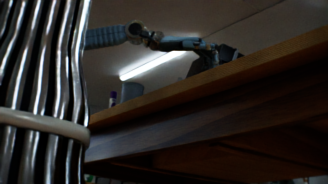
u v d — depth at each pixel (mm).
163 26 3723
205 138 938
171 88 1003
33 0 760
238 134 864
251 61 804
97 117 1289
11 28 700
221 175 1511
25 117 620
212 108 949
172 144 1032
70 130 658
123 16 3584
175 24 3673
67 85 692
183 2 3305
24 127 622
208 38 3896
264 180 1614
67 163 647
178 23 3651
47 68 687
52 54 738
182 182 2049
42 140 649
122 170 1853
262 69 804
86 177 3105
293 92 769
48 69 687
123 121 1258
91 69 4841
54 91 673
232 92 910
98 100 6009
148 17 3578
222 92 938
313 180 3233
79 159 690
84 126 714
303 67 766
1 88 635
